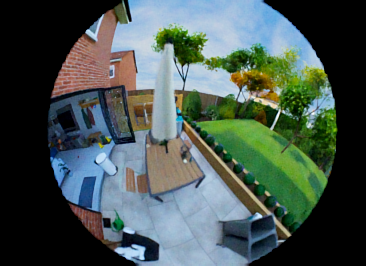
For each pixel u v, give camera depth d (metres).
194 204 1.060
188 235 0.489
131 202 0.769
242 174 1.407
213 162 1.906
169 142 1.613
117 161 1.428
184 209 0.947
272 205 0.477
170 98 0.802
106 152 1.483
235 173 1.444
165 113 0.869
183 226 0.640
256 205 0.696
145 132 2.927
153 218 0.662
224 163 1.713
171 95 0.819
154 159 1.151
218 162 1.727
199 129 2.806
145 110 2.592
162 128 0.967
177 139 1.751
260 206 0.620
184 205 1.022
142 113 2.617
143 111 2.590
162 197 1.086
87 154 0.990
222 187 1.423
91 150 1.199
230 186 1.372
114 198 0.646
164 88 0.740
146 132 2.940
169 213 0.828
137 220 0.514
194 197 1.197
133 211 0.632
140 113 2.618
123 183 1.030
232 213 0.835
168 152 1.362
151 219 0.633
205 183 1.516
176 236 0.448
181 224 0.671
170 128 0.997
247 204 0.880
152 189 0.715
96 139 1.561
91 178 0.606
